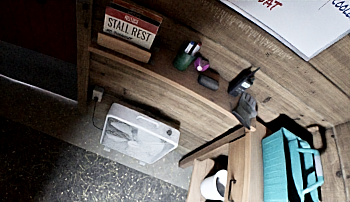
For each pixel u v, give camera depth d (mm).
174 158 1693
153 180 1582
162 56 704
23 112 1495
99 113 1534
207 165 1404
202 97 686
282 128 701
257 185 725
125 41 601
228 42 604
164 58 703
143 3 583
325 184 677
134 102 1231
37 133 1472
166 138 1082
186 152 1645
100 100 1259
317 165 583
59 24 864
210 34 605
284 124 852
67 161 1464
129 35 583
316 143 776
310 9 392
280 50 541
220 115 1018
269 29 488
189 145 1503
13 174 1332
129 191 1507
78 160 1487
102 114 1534
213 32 593
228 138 1030
